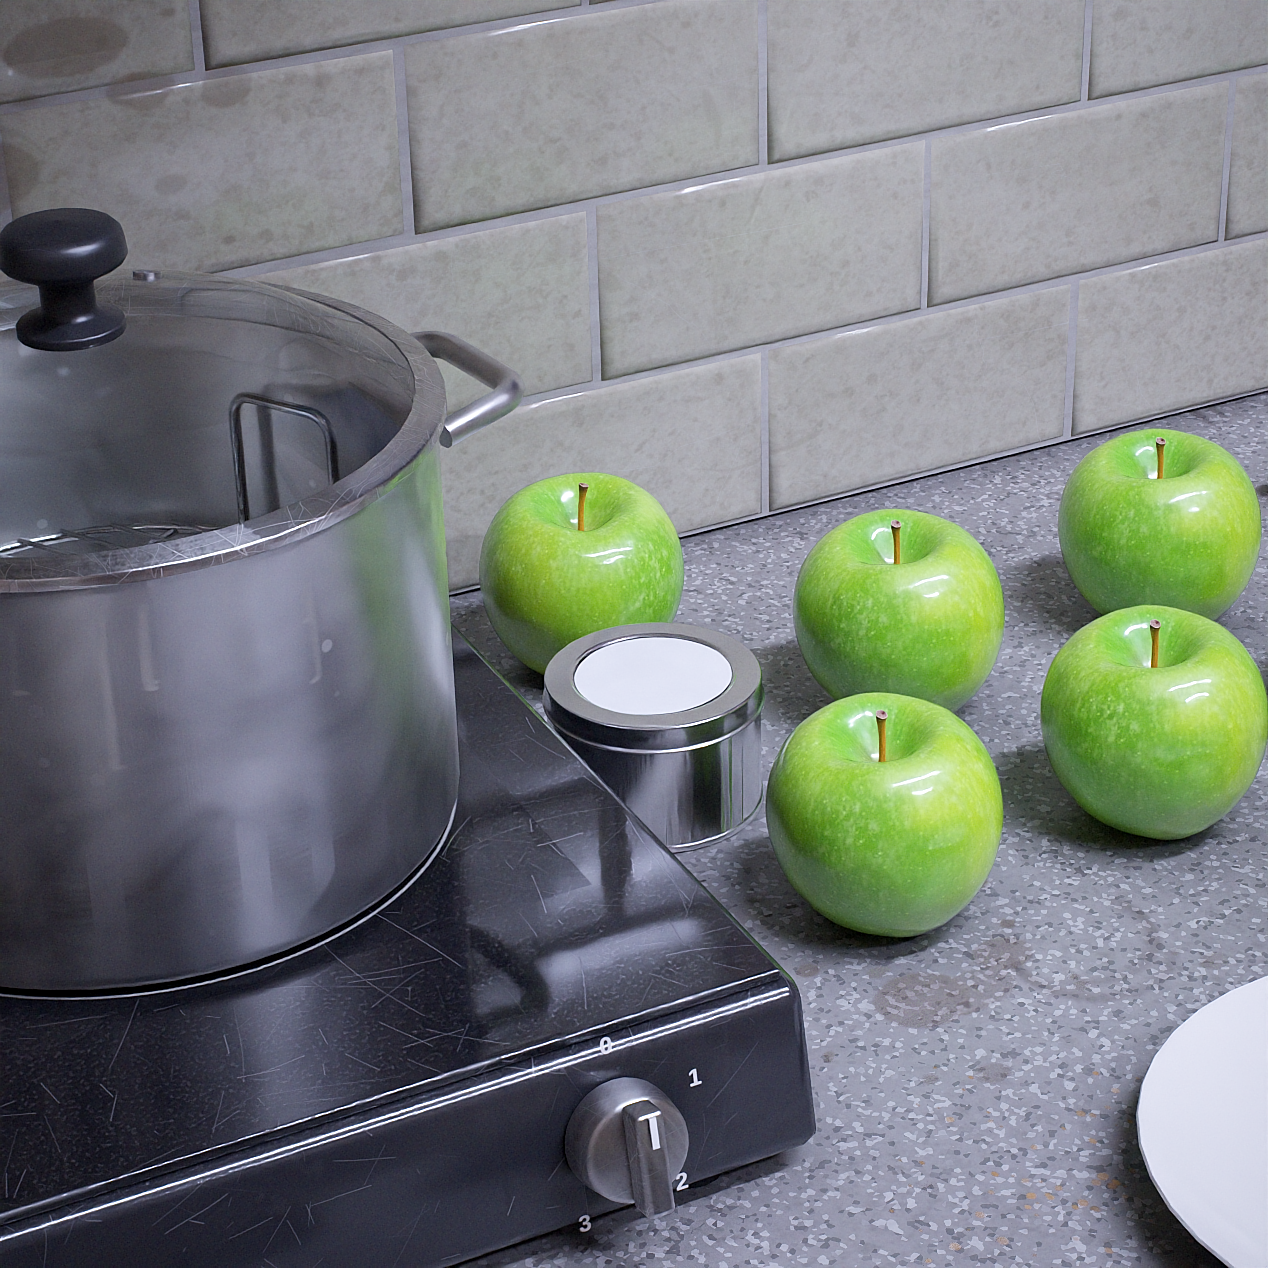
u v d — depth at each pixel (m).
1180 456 1.161
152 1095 0.827
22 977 0.863
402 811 0.898
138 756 0.830
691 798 1.038
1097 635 1.032
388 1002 0.862
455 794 0.943
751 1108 0.874
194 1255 0.807
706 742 1.029
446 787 0.929
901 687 1.084
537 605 1.113
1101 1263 0.853
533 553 1.112
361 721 0.868
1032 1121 0.911
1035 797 1.072
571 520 1.141
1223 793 1.016
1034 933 0.998
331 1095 0.825
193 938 0.862
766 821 0.990
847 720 0.987
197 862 0.851
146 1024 0.856
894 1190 0.884
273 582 0.825
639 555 1.114
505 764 0.976
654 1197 0.835
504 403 0.940
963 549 1.088
